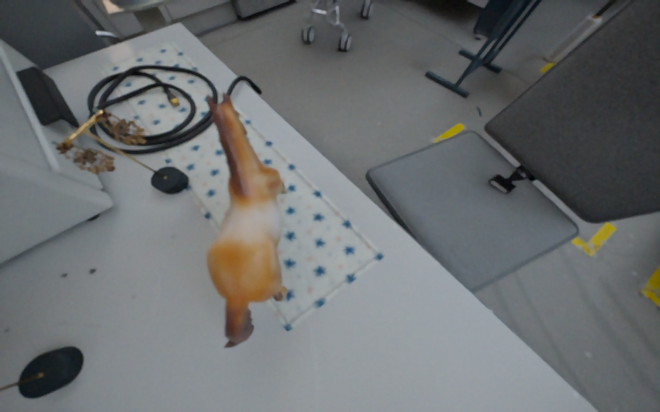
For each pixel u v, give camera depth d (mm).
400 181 618
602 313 889
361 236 272
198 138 334
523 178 531
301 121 1301
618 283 935
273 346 226
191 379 215
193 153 322
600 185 498
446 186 617
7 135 207
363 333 231
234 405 207
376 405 207
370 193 1108
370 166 1173
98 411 206
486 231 548
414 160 647
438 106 1349
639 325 872
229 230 150
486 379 215
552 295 916
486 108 1342
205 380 215
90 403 208
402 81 1438
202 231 276
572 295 916
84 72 396
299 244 268
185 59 409
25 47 397
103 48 458
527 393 211
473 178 620
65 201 234
